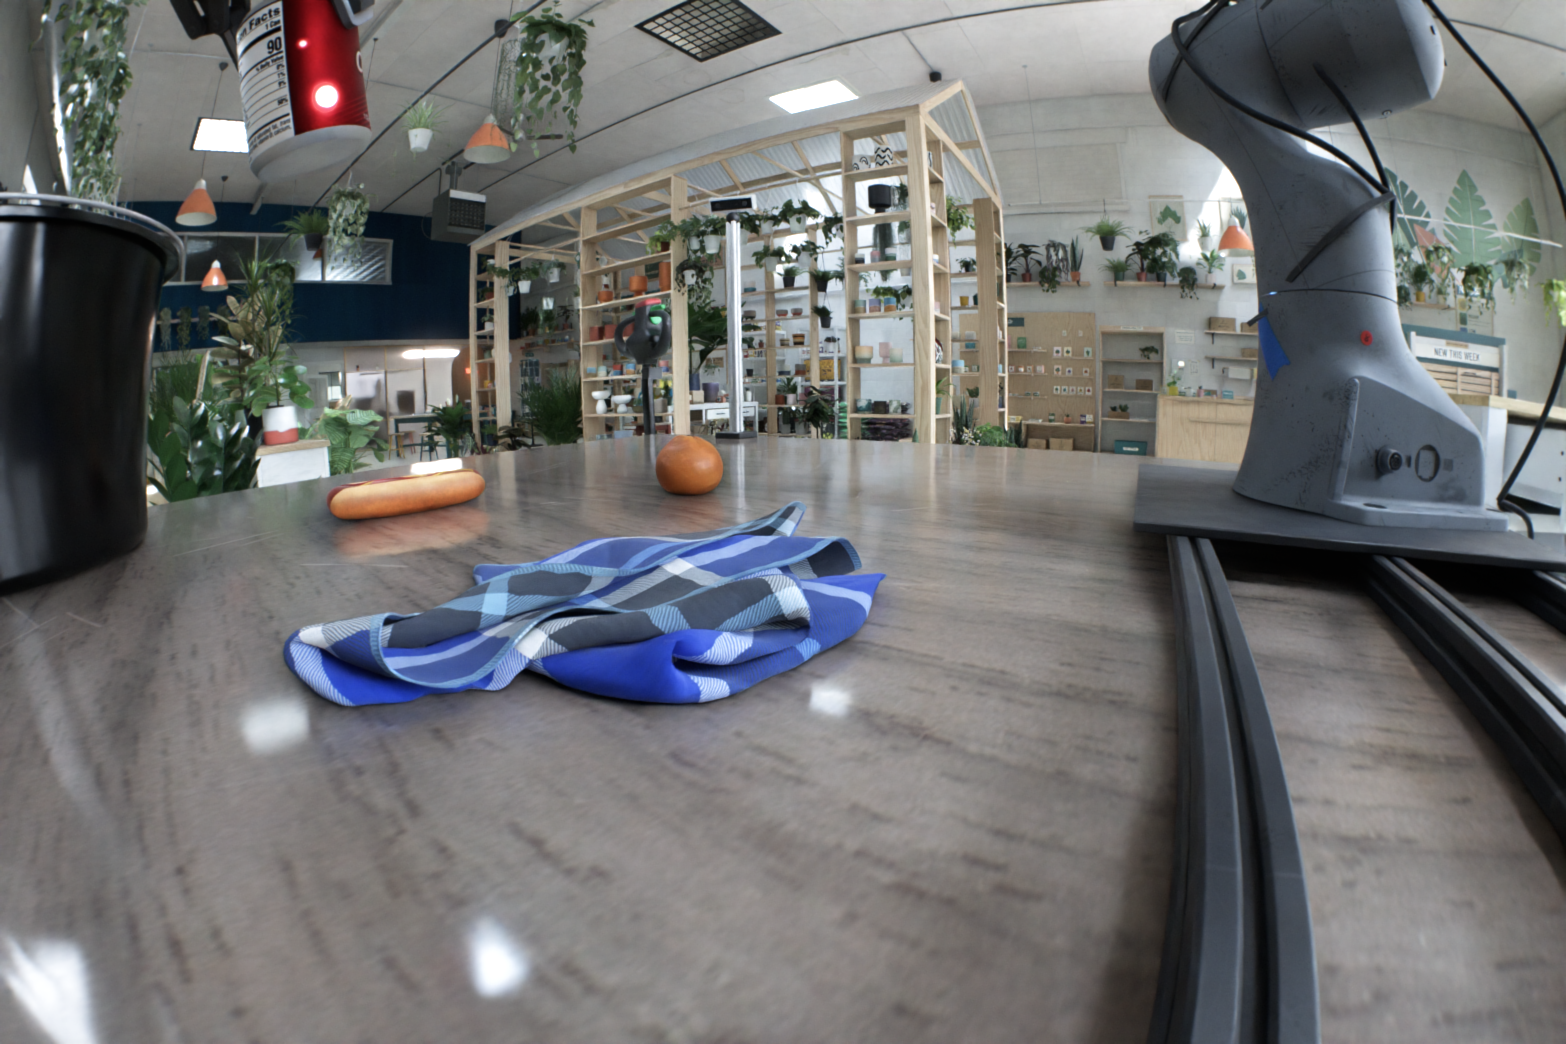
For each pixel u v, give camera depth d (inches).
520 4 186.32
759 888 3.93
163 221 257.62
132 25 95.69
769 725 6.36
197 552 12.75
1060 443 304.72
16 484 7.26
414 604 9.89
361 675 6.22
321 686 5.84
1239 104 10.88
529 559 13.08
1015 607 9.63
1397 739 4.08
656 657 6.49
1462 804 2.76
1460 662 4.53
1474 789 2.83
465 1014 2.50
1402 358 9.50
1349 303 10.00
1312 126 10.76
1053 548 13.17
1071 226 290.10
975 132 187.45
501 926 3.32
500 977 2.86
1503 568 6.85
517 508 19.28
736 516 17.55
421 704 6.41
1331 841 3.17
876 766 5.51
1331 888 2.71
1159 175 256.70
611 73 261.54
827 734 6.15
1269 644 7.06
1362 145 184.87
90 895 2.03
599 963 3.12
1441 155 155.62
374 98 234.08
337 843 3.79
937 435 168.72
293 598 9.74
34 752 3.16
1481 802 2.63
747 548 10.65
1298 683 5.82
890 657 8.01
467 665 6.62
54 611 7.05
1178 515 11.40
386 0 157.86
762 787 5.24
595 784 5.20
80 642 6.11
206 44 133.48
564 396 234.80
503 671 6.79
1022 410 323.80
